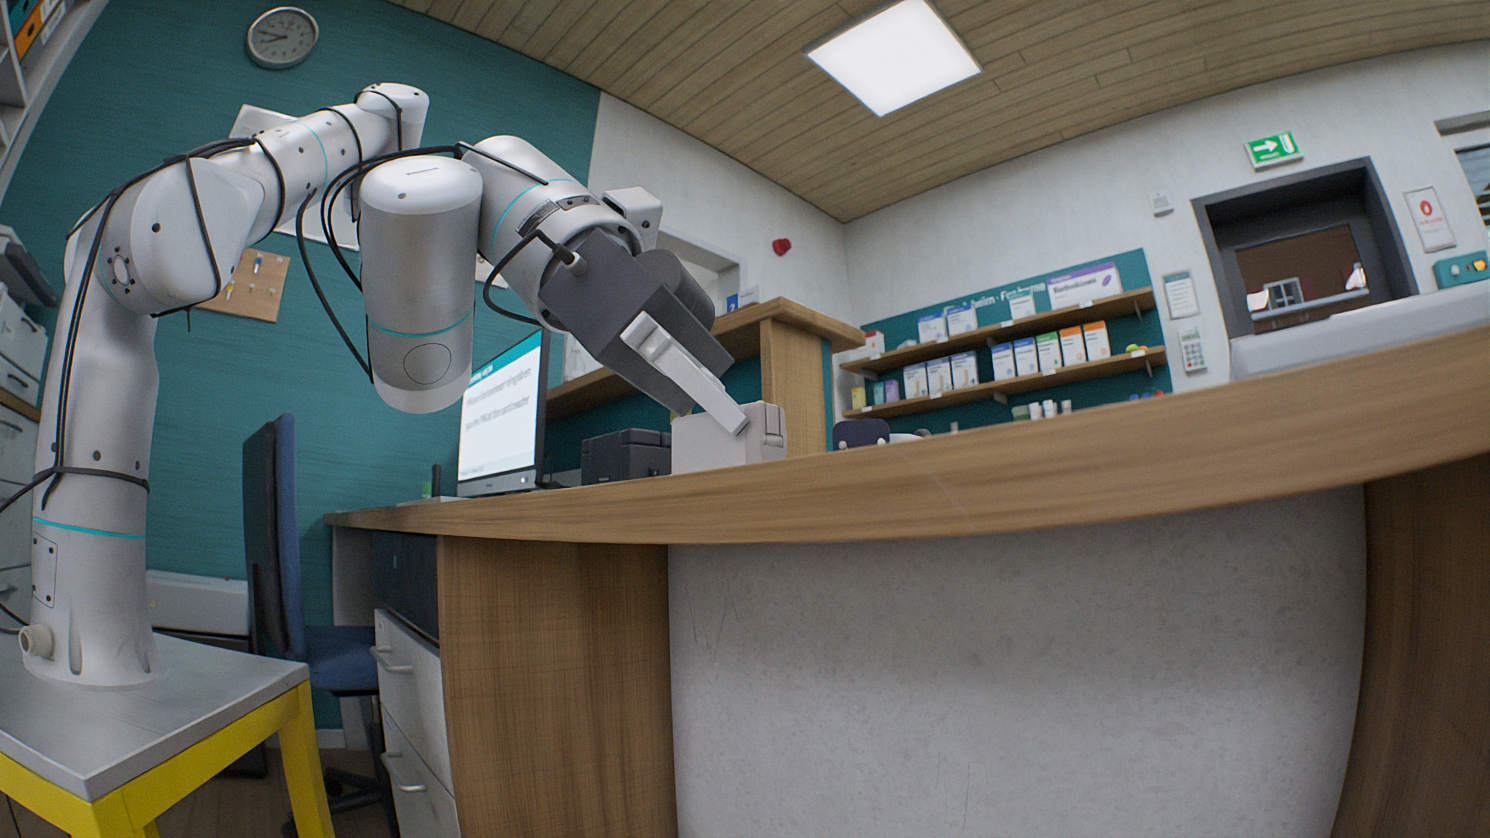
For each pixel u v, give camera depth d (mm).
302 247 441
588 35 2137
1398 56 1189
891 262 3568
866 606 536
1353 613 231
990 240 3094
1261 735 262
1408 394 71
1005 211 3038
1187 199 2268
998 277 3040
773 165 3208
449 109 1925
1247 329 2220
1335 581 248
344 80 1589
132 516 274
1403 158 1305
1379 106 1365
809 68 2417
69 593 197
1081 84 2305
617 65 2346
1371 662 198
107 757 131
